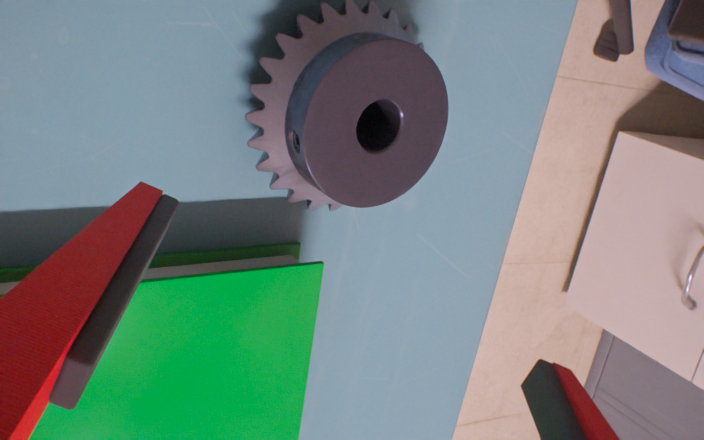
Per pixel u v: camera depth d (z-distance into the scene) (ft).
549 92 0.758
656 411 5.870
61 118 0.523
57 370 0.171
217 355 0.608
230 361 0.617
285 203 0.643
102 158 0.548
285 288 0.618
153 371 0.582
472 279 0.800
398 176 0.595
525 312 5.671
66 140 0.530
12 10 0.482
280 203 0.641
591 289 5.489
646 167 5.113
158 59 0.542
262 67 0.586
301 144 0.541
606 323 5.382
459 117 0.708
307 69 0.546
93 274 0.198
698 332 4.805
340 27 0.559
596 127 5.317
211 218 0.612
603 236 5.402
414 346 0.792
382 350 0.770
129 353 0.565
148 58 0.538
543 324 5.841
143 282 0.550
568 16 0.732
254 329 0.617
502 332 5.618
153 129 0.559
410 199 0.714
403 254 0.736
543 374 0.290
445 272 0.775
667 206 4.983
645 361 5.949
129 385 0.576
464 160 0.732
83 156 0.540
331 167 0.559
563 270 5.722
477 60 0.694
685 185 4.877
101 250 0.211
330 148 0.552
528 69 0.731
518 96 0.737
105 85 0.530
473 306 0.817
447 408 0.858
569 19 0.735
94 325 0.187
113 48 0.523
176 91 0.558
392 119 0.587
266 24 0.575
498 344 5.645
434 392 0.836
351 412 0.779
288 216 0.650
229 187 0.610
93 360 0.176
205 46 0.557
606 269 5.381
